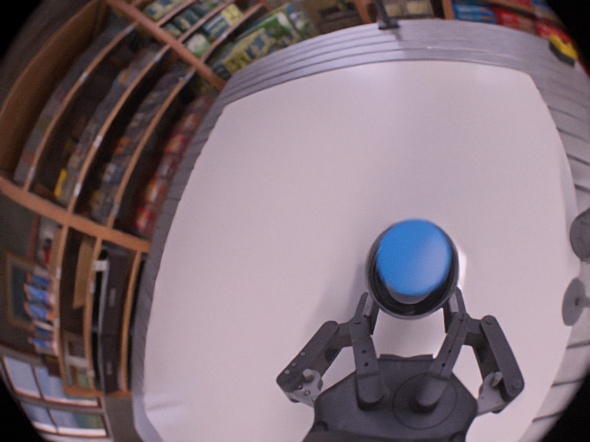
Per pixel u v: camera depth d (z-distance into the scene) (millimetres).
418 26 308
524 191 139
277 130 409
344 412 64
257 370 255
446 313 105
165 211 599
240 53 688
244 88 611
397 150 257
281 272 293
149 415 360
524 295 112
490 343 59
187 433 266
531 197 131
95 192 639
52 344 297
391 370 78
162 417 325
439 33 268
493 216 162
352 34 423
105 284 511
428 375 60
